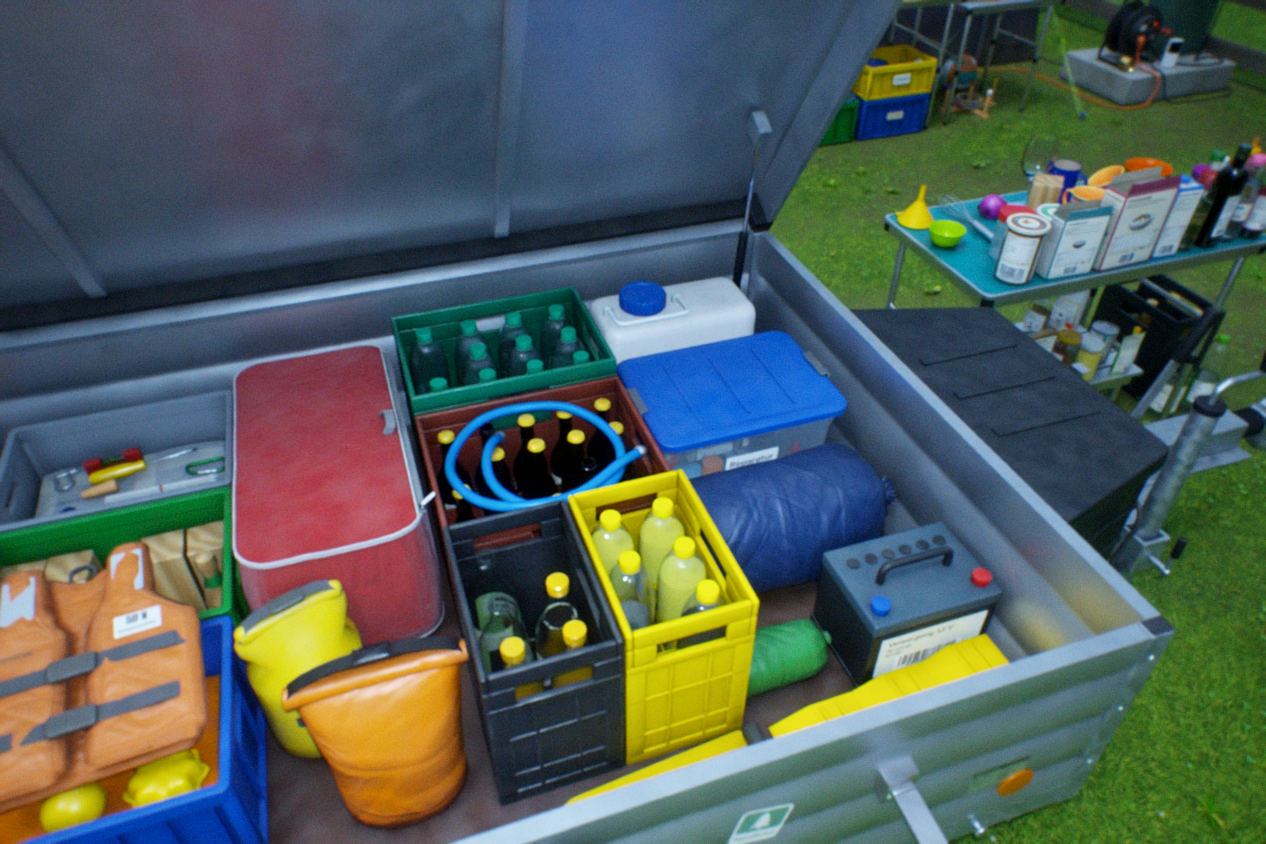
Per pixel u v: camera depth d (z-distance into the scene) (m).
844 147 4.771
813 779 1.118
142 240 1.677
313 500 1.488
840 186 4.386
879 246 3.901
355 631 1.393
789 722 1.462
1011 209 2.272
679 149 1.891
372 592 1.479
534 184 1.858
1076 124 5.014
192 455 1.835
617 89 1.661
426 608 1.560
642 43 1.565
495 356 1.989
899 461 1.716
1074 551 1.314
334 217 1.772
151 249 1.707
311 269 1.872
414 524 1.451
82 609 1.348
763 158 2.013
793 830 1.187
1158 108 5.199
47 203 1.527
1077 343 2.582
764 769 1.055
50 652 1.267
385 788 1.263
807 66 1.759
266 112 1.471
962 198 4.277
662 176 1.964
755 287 2.180
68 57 1.271
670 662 1.284
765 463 1.650
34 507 1.734
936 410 1.568
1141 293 3.139
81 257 1.648
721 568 1.563
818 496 1.598
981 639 1.508
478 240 1.965
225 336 1.816
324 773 1.411
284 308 1.830
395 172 1.700
